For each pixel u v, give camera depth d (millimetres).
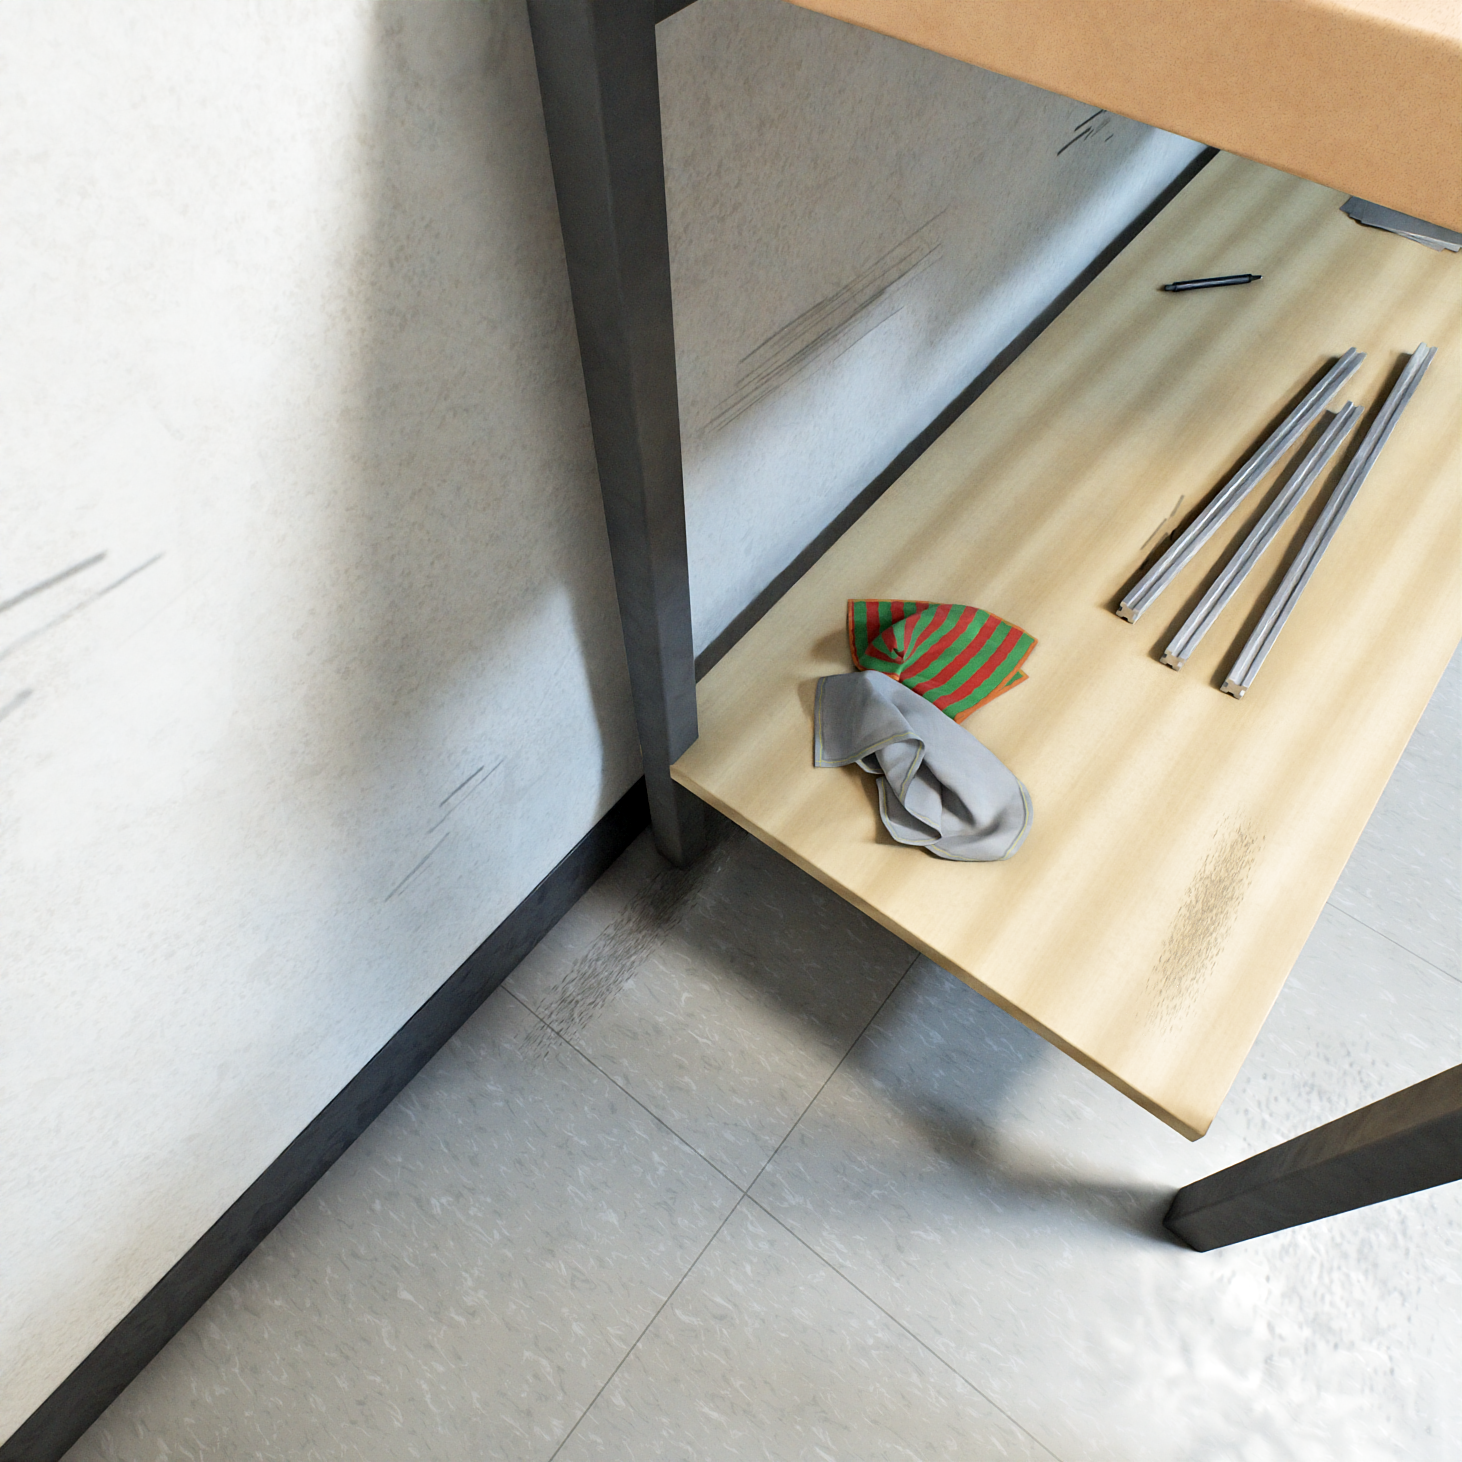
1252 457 1087
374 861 747
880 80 728
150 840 559
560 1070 1001
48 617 441
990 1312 884
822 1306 889
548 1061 1005
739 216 682
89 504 428
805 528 1056
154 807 548
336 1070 870
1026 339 1301
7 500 401
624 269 512
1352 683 954
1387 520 1063
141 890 573
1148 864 860
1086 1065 791
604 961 1059
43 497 411
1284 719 934
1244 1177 785
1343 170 267
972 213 971
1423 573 1024
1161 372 1192
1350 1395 846
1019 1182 939
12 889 502
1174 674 963
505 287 550
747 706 952
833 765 914
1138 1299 886
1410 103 248
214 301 425
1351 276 1286
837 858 868
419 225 485
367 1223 930
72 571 438
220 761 569
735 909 1086
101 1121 653
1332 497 1054
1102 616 1001
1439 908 1072
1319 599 1008
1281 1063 990
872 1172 946
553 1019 1028
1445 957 1043
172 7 355
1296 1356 861
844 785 906
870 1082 989
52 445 403
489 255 529
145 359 414
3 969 524
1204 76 272
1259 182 1402
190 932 626
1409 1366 856
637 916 1084
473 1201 939
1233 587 992
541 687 805
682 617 777
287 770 618
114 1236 735
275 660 562
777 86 640
